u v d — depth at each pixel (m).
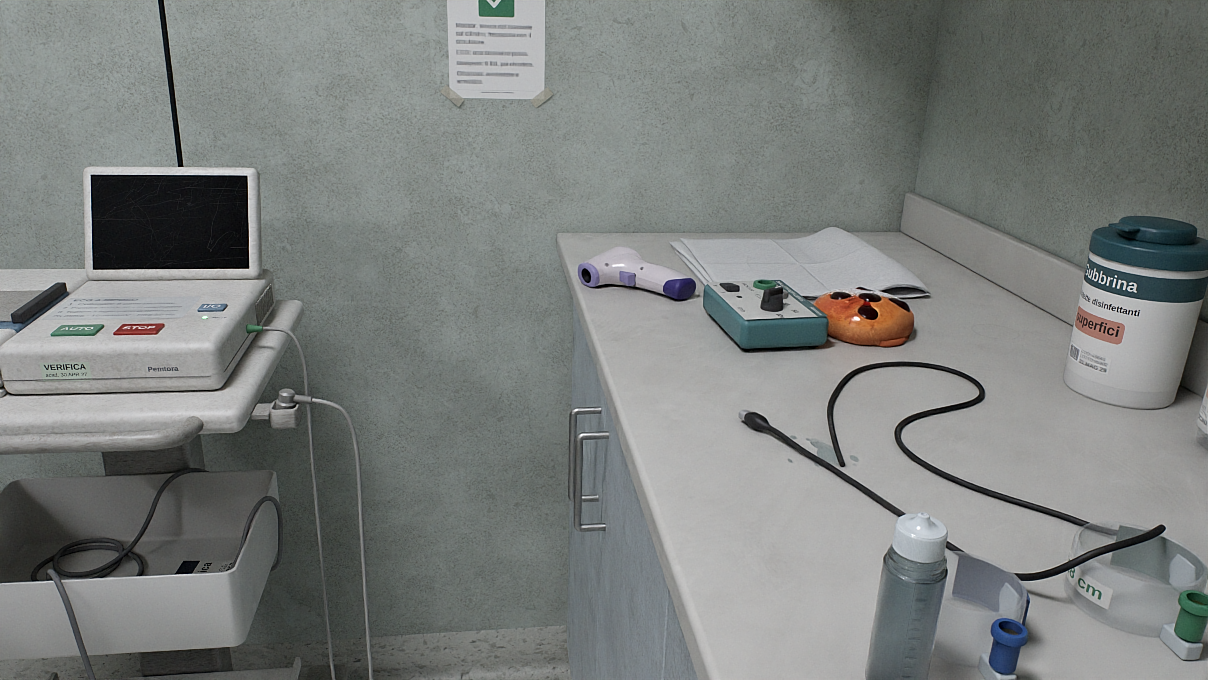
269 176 1.443
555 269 1.559
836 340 1.075
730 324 1.049
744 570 0.632
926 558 0.486
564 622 1.816
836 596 0.607
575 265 1.344
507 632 1.803
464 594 1.763
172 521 1.342
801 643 0.561
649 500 0.722
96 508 1.319
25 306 1.065
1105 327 0.904
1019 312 1.197
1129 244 0.874
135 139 1.398
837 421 0.864
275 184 1.449
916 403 0.909
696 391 0.921
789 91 1.506
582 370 1.400
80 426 0.968
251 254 1.224
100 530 1.331
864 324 1.048
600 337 1.060
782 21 1.465
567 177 1.507
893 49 1.504
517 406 1.639
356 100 1.421
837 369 0.989
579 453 1.124
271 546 1.290
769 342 1.023
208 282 1.213
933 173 1.529
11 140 1.375
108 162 1.404
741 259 1.364
